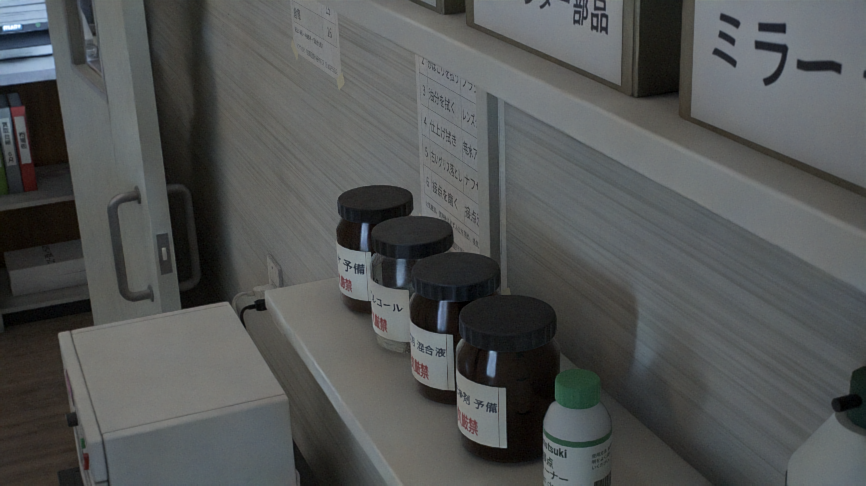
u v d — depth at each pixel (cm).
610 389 94.7
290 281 191.9
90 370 164.0
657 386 87.7
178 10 243.9
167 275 227.8
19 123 426.1
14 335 431.7
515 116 102.5
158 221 223.6
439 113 118.4
